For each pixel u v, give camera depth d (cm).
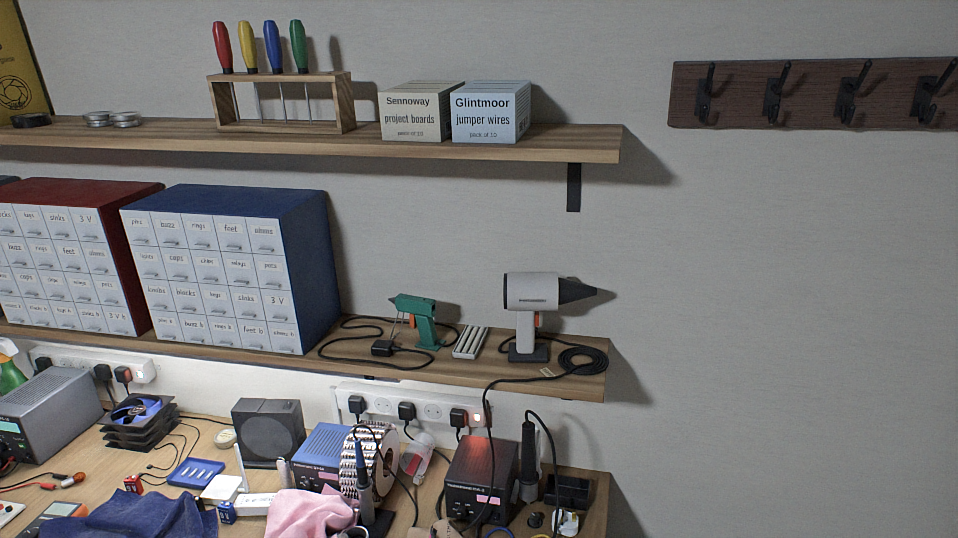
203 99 119.5
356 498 124.0
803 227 102.1
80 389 149.6
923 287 101.5
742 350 114.0
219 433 146.3
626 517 137.6
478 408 130.3
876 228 99.5
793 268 105.4
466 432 138.7
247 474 136.3
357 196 120.2
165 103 122.0
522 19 99.2
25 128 115.8
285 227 107.4
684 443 125.6
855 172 96.8
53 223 118.3
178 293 118.0
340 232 124.6
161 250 114.6
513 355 113.0
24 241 122.1
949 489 115.5
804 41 91.1
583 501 122.4
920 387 108.7
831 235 101.6
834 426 115.9
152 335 126.6
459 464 121.9
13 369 154.7
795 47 91.7
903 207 97.2
